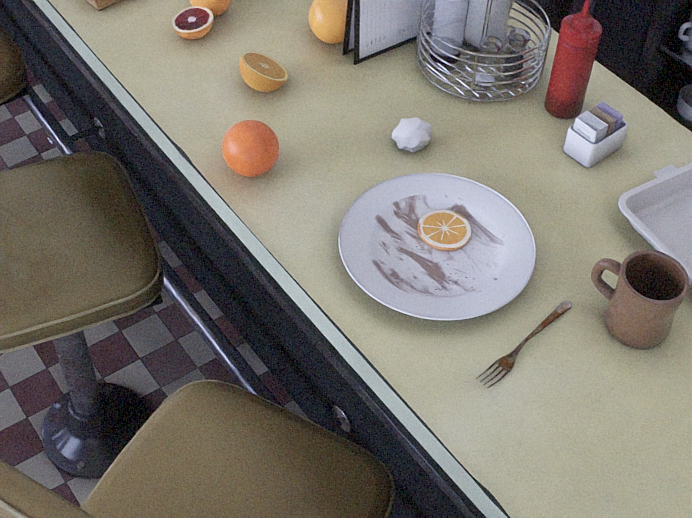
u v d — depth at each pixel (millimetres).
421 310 1231
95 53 1588
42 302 1599
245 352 2358
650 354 1228
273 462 1419
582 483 1103
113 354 2336
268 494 1386
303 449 1438
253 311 2234
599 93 1570
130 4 1683
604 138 1438
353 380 1915
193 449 1427
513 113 1526
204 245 2320
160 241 2581
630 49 2819
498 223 1341
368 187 1404
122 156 2574
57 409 2201
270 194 1387
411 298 1247
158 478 1393
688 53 2638
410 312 1227
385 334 1233
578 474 1110
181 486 1386
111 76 1559
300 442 1447
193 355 2346
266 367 2332
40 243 1679
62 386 2269
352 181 1410
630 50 2821
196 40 1618
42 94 2961
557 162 1456
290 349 2141
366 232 1319
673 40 2674
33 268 1642
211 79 1551
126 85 1535
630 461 1124
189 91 1529
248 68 1487
